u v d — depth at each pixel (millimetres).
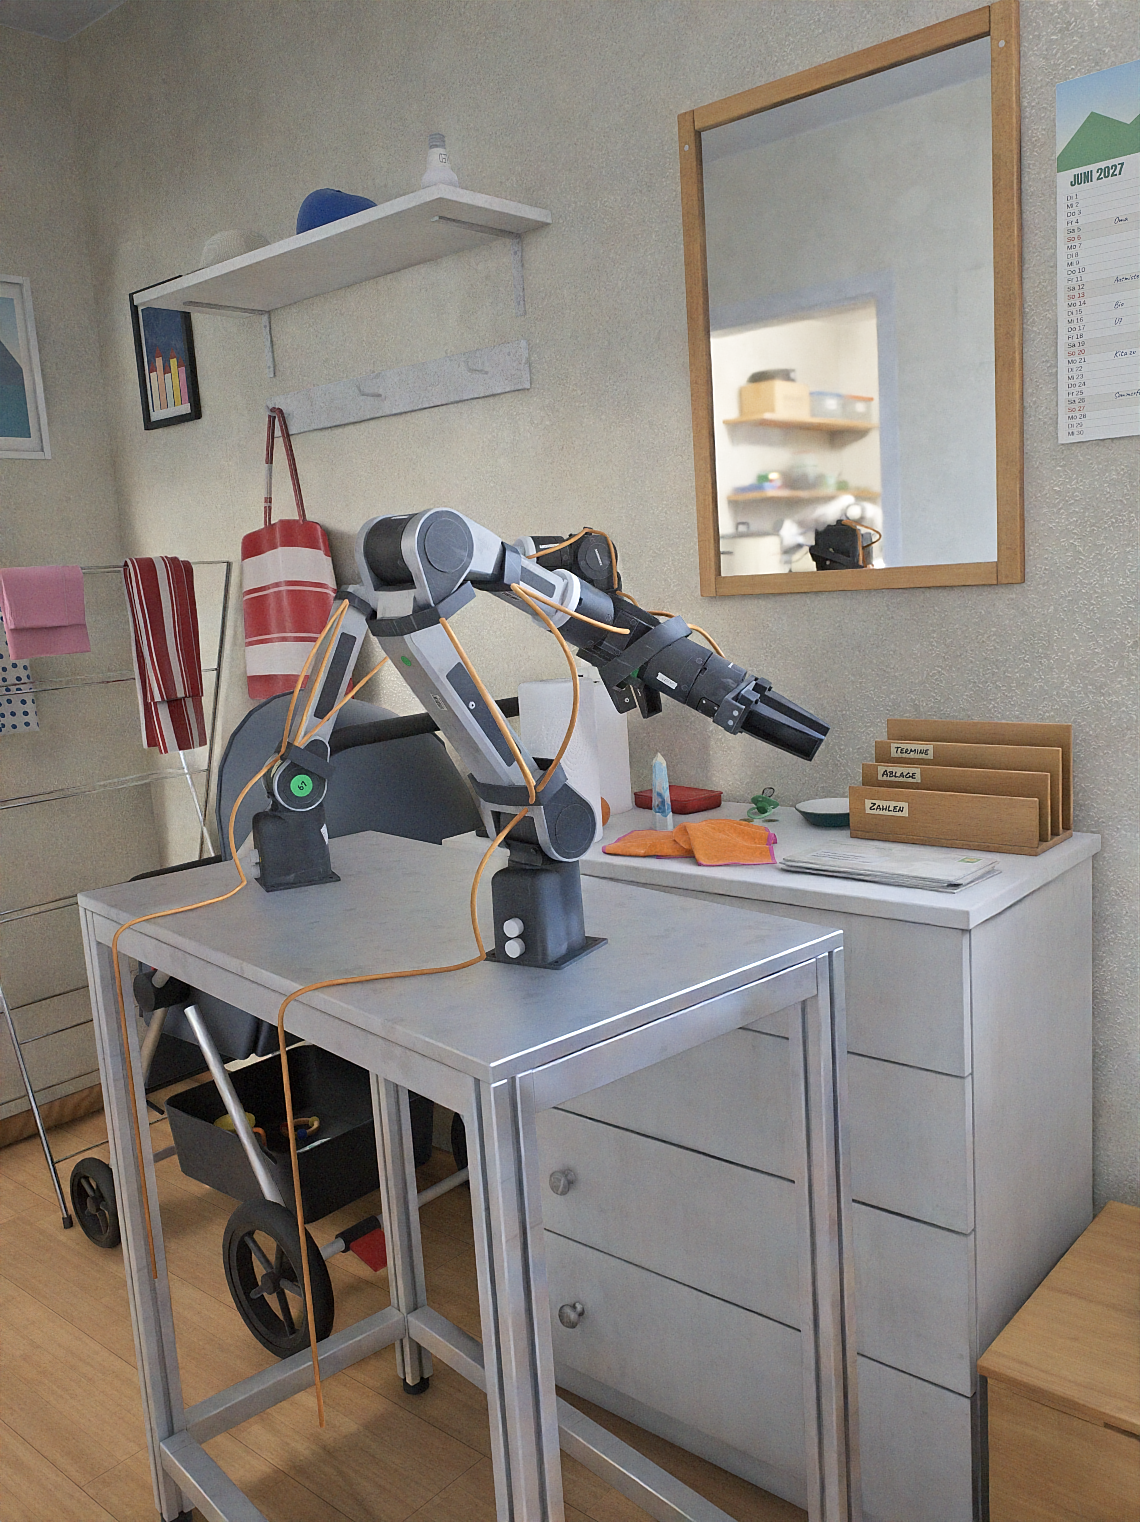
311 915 1383
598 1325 1793
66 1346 2104
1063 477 1582
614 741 1921
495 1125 938
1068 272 1531
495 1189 949
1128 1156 1663
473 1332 2069
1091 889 1621
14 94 2809
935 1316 1426
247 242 2323
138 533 3004
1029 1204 1514
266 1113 2540
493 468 2217
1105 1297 1415
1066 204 1520
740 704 1142
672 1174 1655
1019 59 1533
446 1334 1834
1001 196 1556
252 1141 2084
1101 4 1470
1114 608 1566
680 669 1195
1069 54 1501
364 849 1705
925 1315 1434
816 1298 1257
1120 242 1488
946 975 1350
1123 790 1594
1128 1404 1239
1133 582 1547
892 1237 1447
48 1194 2648
